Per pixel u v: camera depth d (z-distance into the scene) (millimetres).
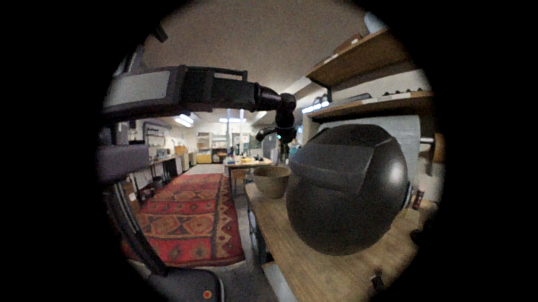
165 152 2239
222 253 754
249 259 736
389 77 237
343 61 323
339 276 91
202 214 1312
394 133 196
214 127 5210
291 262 138
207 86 159
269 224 249
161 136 2304
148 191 1516
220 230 1071
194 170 3696
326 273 103
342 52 273
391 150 87
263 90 218
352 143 115
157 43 371
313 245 124
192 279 306
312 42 699
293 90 1688
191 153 4234
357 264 100
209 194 1971
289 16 430
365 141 104
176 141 3510
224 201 1779
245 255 778
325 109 441
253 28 568
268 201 369
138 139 1390
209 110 213
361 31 367
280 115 302
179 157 2963
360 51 226
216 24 453
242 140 3235
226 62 1043
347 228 88
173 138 3244
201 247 761
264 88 221
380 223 74
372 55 215
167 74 110
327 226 103
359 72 357
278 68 1249
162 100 119
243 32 606
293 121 299
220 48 773
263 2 305
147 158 242
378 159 87
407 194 75
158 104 116
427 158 148
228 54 898
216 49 775
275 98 236
